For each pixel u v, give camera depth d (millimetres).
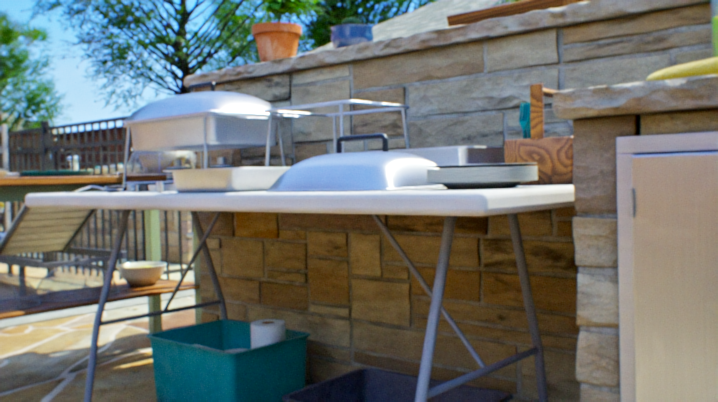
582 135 1340
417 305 2366
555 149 1662
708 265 1177
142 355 3244
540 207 1450
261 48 2923
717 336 1172
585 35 1953
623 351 1294
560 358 2039
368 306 2501
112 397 2621
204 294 3113
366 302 2509
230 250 2991
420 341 2366
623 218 1285
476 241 2201
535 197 1429
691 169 1188
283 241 2784
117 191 2295
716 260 1168
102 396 2636
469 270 2234
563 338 2030
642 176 1241
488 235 2184
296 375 2442
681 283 1206
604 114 1281
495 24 2107
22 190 2697
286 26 2884
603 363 1329
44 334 3756
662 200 1221
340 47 2641
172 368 2443
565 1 2015
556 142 1660
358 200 1483
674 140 1222
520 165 1456
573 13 1944
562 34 2004
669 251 1216
